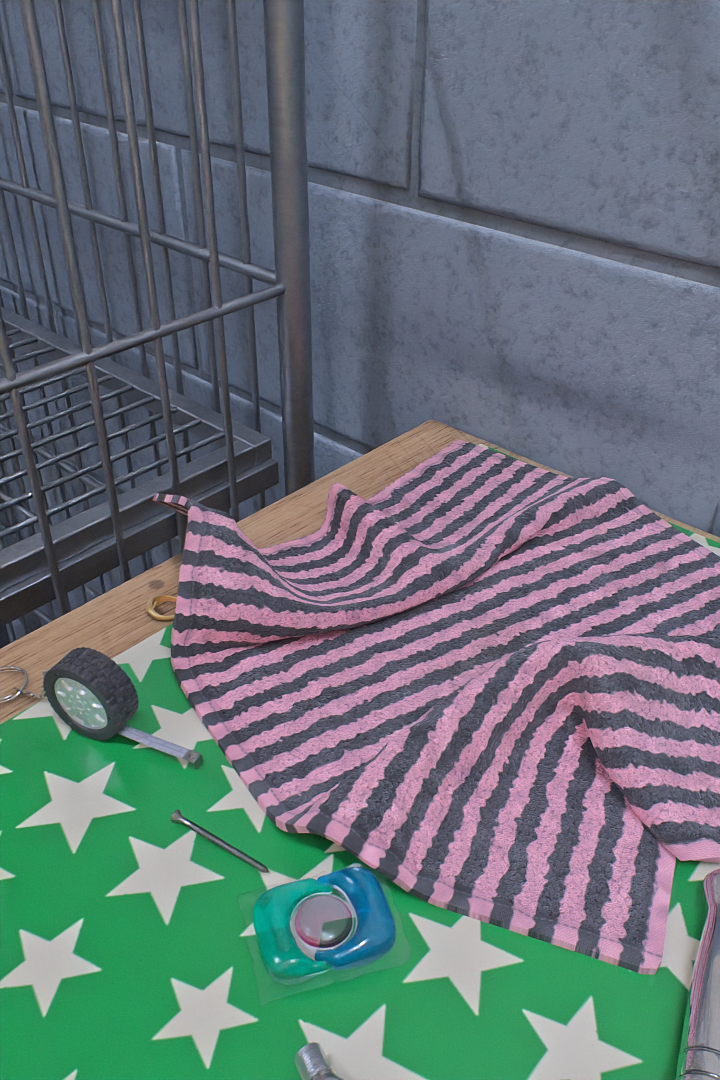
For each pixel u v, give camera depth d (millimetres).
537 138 548
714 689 430
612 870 370
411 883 361
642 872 370
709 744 415
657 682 414
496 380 646
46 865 377
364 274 689
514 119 553
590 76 511
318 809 373
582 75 513
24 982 336
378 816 369
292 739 427
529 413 638
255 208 740
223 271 800
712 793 396
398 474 629
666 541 557
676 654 427
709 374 537
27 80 883
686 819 378
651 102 494
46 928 354
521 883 365
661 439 576
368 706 444
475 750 399
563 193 551
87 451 1126
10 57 887
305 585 515
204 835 385
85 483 1010
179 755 416
